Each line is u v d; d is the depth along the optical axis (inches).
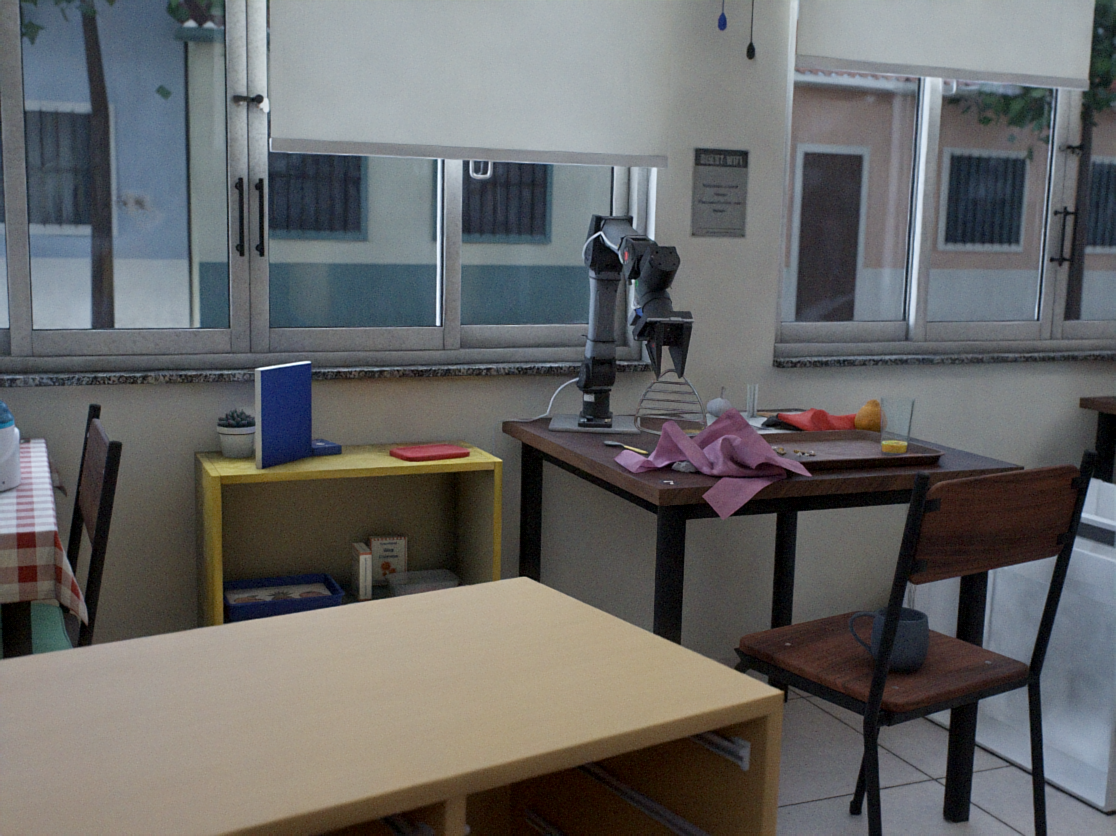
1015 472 80.34
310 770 39.32
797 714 125.29
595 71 113.78
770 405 128.13
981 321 139.29
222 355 108.30
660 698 46.00
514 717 43.91
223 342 108.39
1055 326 143.08
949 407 136.81
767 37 121.77
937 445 106.86
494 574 107.23
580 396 119.94
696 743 50.25
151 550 106.93
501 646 51.20
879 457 95.72
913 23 125.75
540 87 112.04
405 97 107.62
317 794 37.70
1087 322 144.79
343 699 45.17
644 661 49.86
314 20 103.83
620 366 119.53
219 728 42.36
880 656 78.48
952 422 137.27
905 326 136.86
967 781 102.77
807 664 86.88
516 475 118.65
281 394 101.27
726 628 130.15
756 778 47.45
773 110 123.21
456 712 44.23
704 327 123.90
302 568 111.42
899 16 125.02
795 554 126.08
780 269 129.84
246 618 101.70
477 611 55.71
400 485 113.72
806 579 133.04
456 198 114.31
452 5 107.97
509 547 119.49
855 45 123.61
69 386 102.51
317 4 103.73
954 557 79.28
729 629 130.31
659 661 49.90
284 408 101.79
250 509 108.89
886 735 120.62
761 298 125.86
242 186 105.58
